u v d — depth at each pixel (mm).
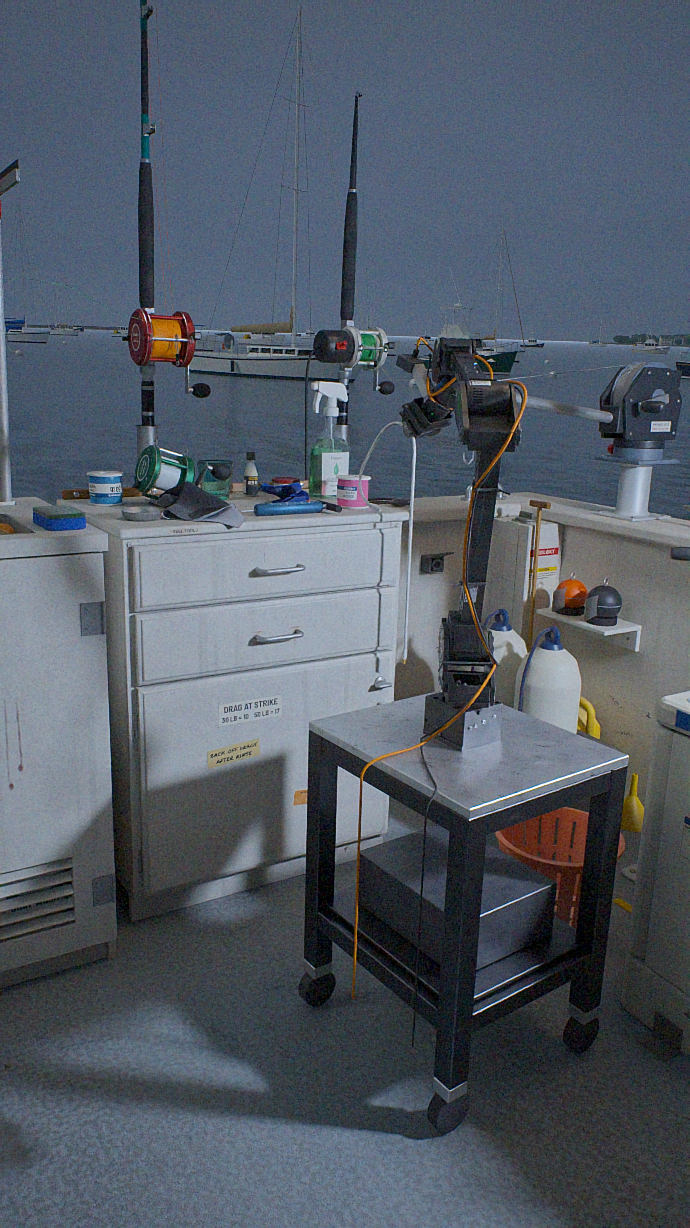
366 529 2021
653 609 2452
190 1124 1456
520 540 2668
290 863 2162
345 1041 1646
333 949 1908
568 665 2246
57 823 1708
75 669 1656
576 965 1548
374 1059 1605
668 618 2413
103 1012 1702
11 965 1727
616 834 1528
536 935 1570
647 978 1685
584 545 2639
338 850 2227
